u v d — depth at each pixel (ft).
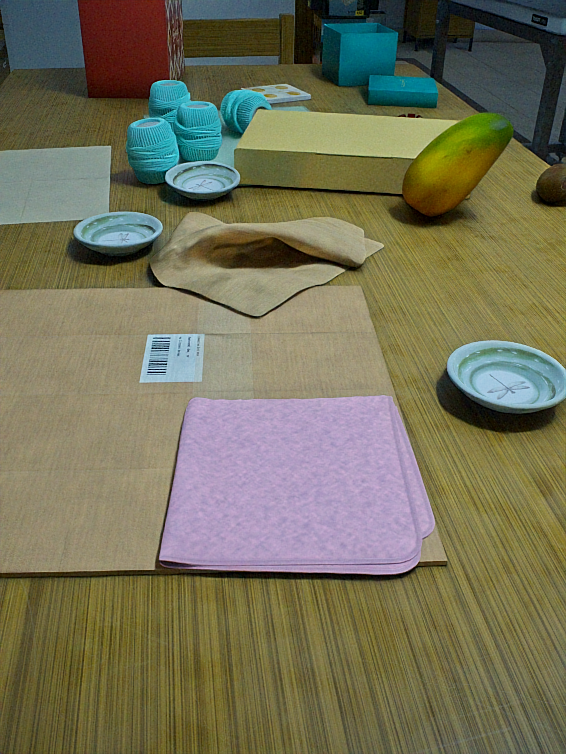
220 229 2.451
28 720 1.179
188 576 1.435
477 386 1.940
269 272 2.531
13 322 2.206
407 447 1.733
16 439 1.751
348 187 3.172
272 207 3.042
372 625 1.347
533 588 1.422
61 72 5.119
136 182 3.268
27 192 3.148
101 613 1.358
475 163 2.766
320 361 2.055
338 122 3.508
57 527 1.517
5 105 4.360
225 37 6.107
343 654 1.295
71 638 1.311
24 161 3.492
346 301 2.348
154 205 3.042
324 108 4.385
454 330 2.237
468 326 2.258
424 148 2.897
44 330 2.170
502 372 1.999
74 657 1.279
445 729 1.180
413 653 1.298
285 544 1.471
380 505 1.566
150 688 1.233
